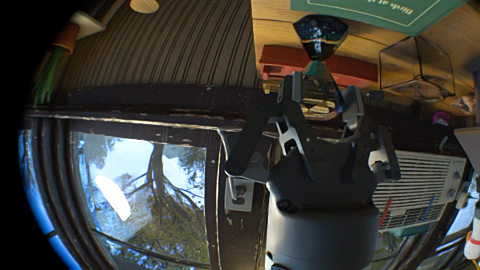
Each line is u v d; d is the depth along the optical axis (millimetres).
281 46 244
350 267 69
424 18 83
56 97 342
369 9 97
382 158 135
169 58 425
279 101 130
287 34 205
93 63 377
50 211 304
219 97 436
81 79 376
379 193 397
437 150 452
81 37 301
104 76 396
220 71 446
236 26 433
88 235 473
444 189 414
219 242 496
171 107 417
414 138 481
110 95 393
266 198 499
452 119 545
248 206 444
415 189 397
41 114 263
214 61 443
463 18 69
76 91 363
